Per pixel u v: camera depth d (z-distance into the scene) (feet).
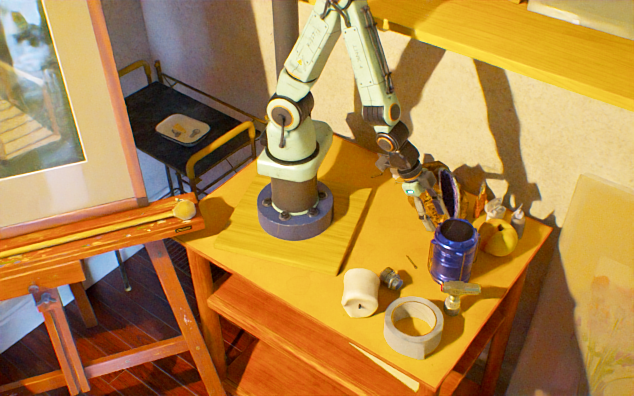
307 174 4.640
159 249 5.174
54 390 6.911
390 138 4.016
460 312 4.498
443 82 5.191
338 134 6.225
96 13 4.247
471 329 4.393
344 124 6.106
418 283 4.691
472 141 5.321
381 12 4.244
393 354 4.257
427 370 4.165
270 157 4.665
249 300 5.514
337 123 6.155
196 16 6.571
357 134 6.072
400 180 5.515
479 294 4.611
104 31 4.307
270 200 4.995
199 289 5.438
